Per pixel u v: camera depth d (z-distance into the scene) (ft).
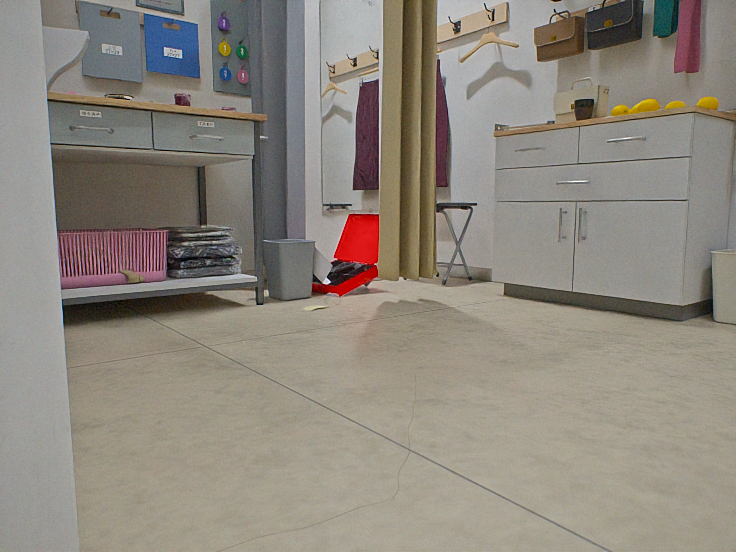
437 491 2.895
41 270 1.150
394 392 4.437
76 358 5.455
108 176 9.005
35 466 1.177
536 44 9.225
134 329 6.740
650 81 8.241
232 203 10.332
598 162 7.622
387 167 8.003
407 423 3.803
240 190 10.403
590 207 7.738
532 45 9.768
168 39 9.238
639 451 3.361
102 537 2.499
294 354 5.584
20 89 1.097
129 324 7.028
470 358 5.423
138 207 9.331
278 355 5.548
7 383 1.130
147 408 4.097
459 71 11.130
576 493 2.872
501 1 10.208
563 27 8.808
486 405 4.143
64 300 6.757
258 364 5.233
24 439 1.159
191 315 7.601
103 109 6.783
